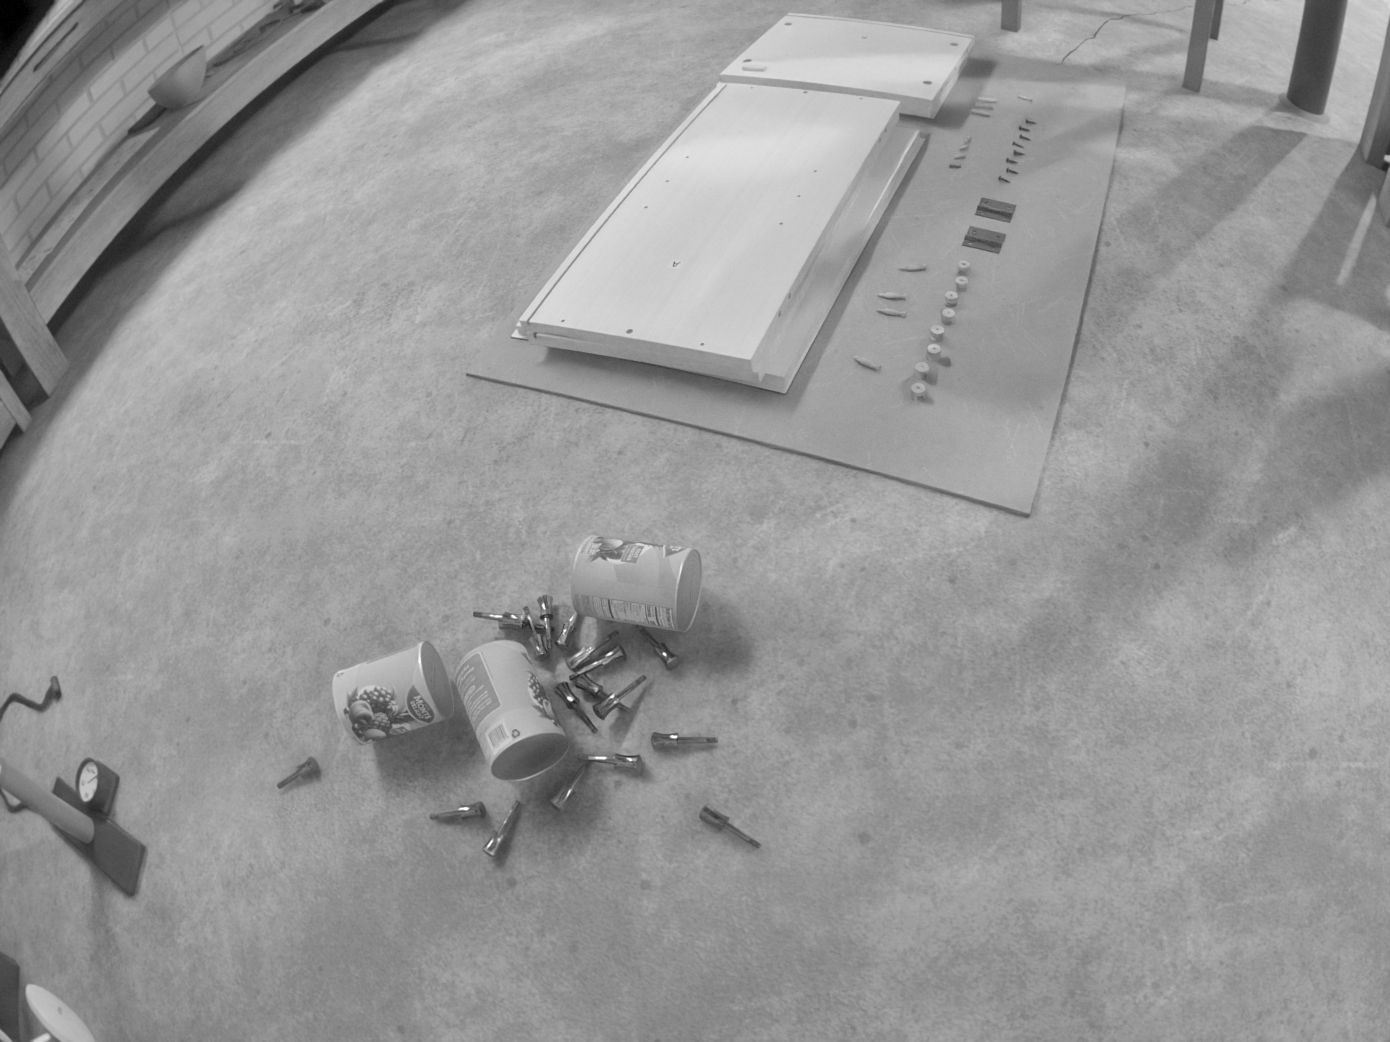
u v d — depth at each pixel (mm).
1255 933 644
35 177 1129
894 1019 642
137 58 1298
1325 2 1087
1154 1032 612
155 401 1104
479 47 1639
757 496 909
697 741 769
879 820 732
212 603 887
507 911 701
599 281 1012
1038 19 1523
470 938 687
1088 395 957
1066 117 1273
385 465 971
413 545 907
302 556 911
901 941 676
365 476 965
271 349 1120
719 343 939
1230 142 1258
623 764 756
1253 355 984
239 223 1364
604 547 800
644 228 1062
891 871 708
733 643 825
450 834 739
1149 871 687
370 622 860
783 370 961
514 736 706
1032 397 950
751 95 1238
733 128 1183
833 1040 635
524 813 748
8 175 998
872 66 1285
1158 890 677
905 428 936
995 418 937
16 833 712
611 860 724
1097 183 1167
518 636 842
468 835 738
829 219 1045
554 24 1654
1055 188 1159
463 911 701
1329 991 602
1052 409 940
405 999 655
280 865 720
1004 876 698
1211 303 1034
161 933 669
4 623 901
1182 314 1023
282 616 871
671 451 946
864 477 913
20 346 1048
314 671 832
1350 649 774
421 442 984
